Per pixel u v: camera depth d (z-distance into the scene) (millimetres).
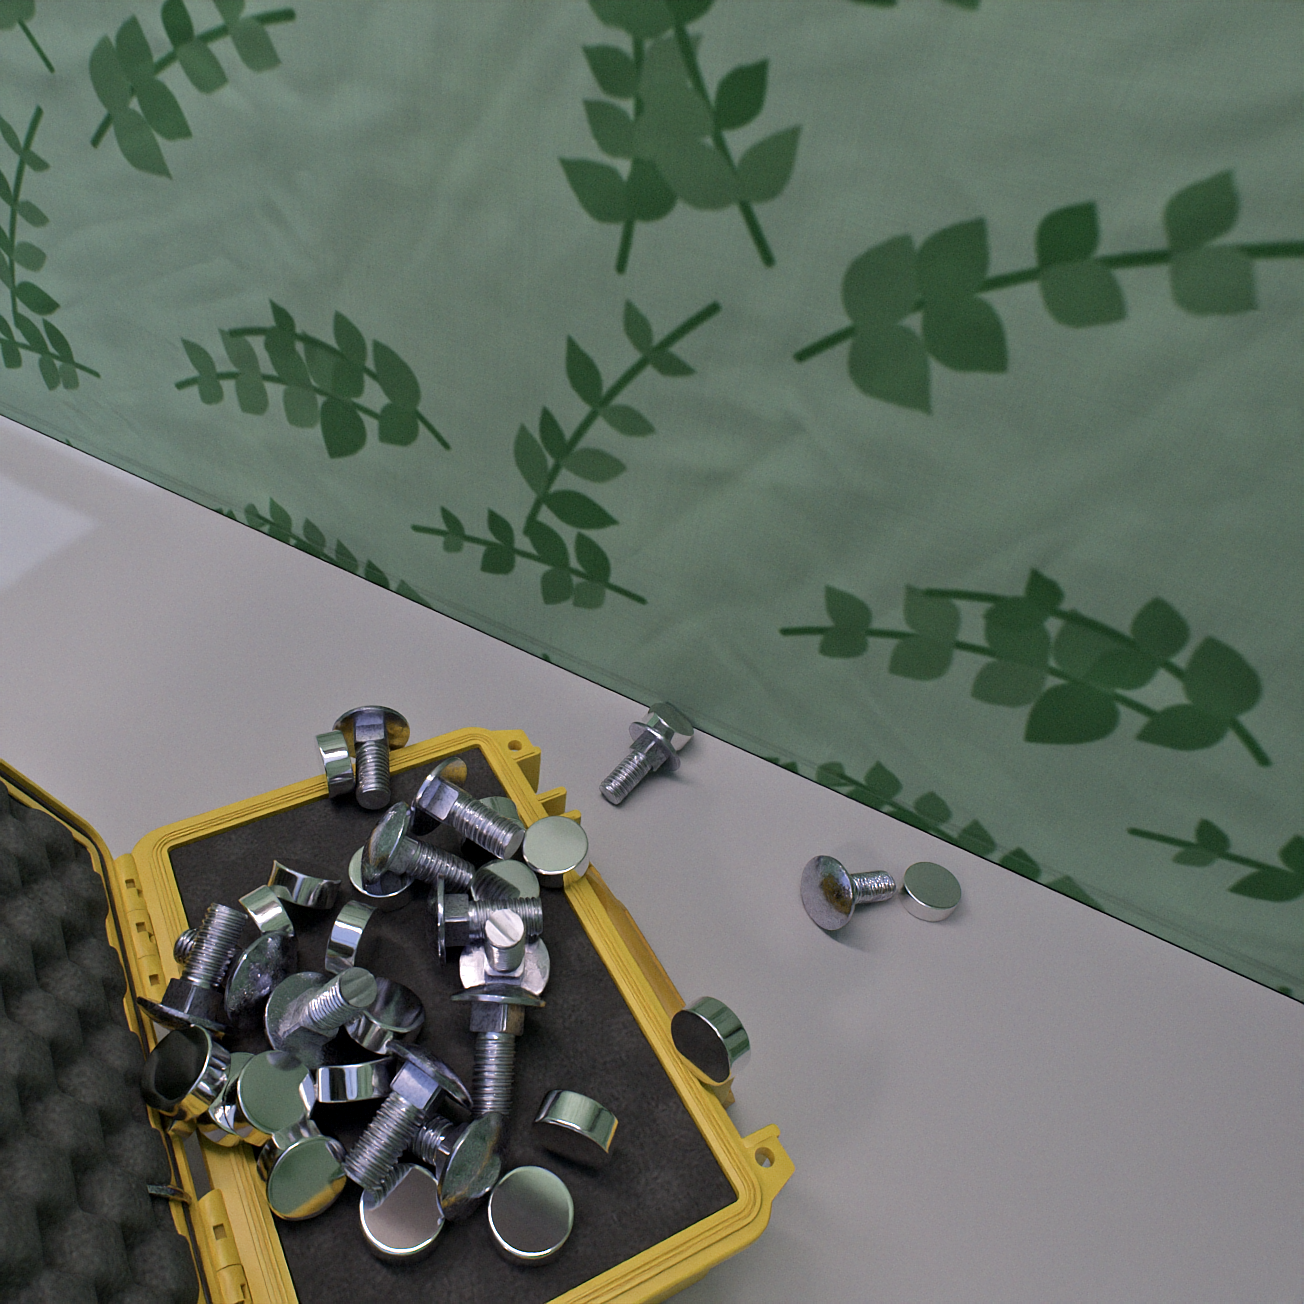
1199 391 305
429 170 398
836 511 395
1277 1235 356
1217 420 307
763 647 455
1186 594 344
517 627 534
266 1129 283
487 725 504
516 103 363
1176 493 326
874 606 412
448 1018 329
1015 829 443
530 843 364
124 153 477
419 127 389
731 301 366
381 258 436
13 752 481
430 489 506
